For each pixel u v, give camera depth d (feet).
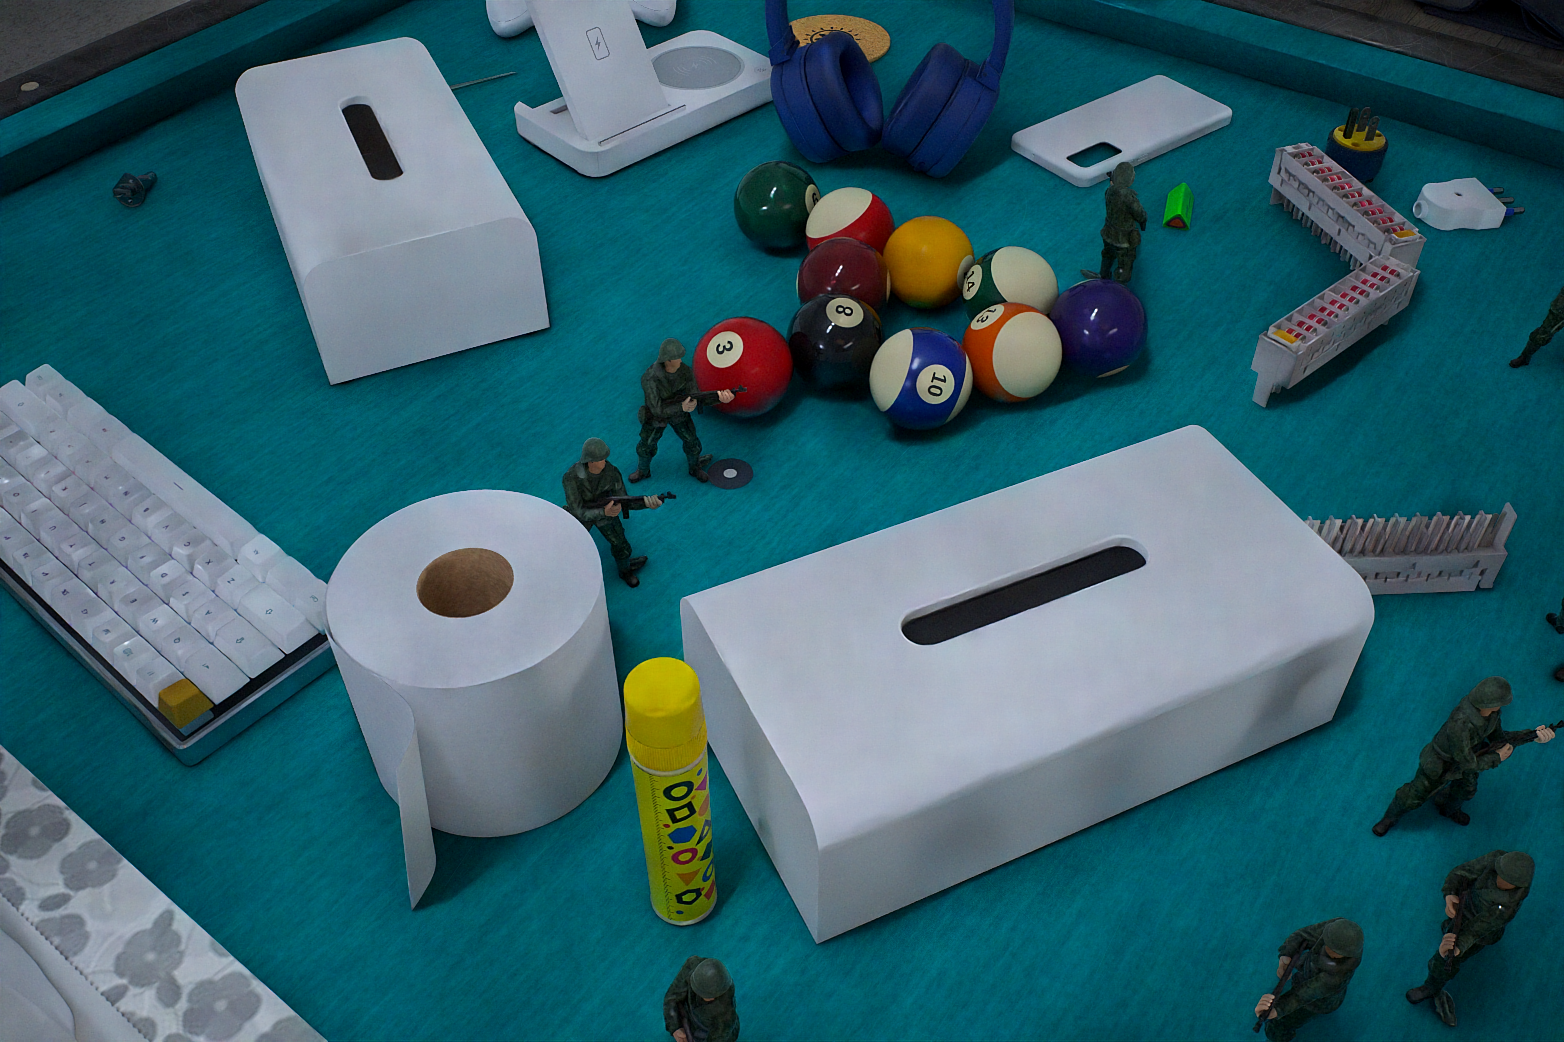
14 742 2.070
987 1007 1.752
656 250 3.004
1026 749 1.733
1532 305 2.824
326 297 2.544
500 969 1.798
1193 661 1.810
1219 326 2.782
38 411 2.474
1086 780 1.838
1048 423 2.571
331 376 2.655
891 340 2.483
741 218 2.912
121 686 2.077
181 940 1.640
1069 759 1.779
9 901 1.672
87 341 2.798
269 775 2.023
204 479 2.491
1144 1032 1.724
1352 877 1.877
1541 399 2.606
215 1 3.667
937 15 3.836
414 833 1.765
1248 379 2.658
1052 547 1.950
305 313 2.855
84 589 2.150
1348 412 2.584
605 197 3.164
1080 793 1.855
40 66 3.424
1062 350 2.590
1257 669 1.847
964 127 3.030
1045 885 1.877
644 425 2.373
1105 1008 1.748
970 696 1.761
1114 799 1.911
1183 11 3.535
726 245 3.014
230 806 1.984
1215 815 1.953
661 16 3.726
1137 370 2.682
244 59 3.550
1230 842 1.920
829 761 1.692
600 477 2.146
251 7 3.635
